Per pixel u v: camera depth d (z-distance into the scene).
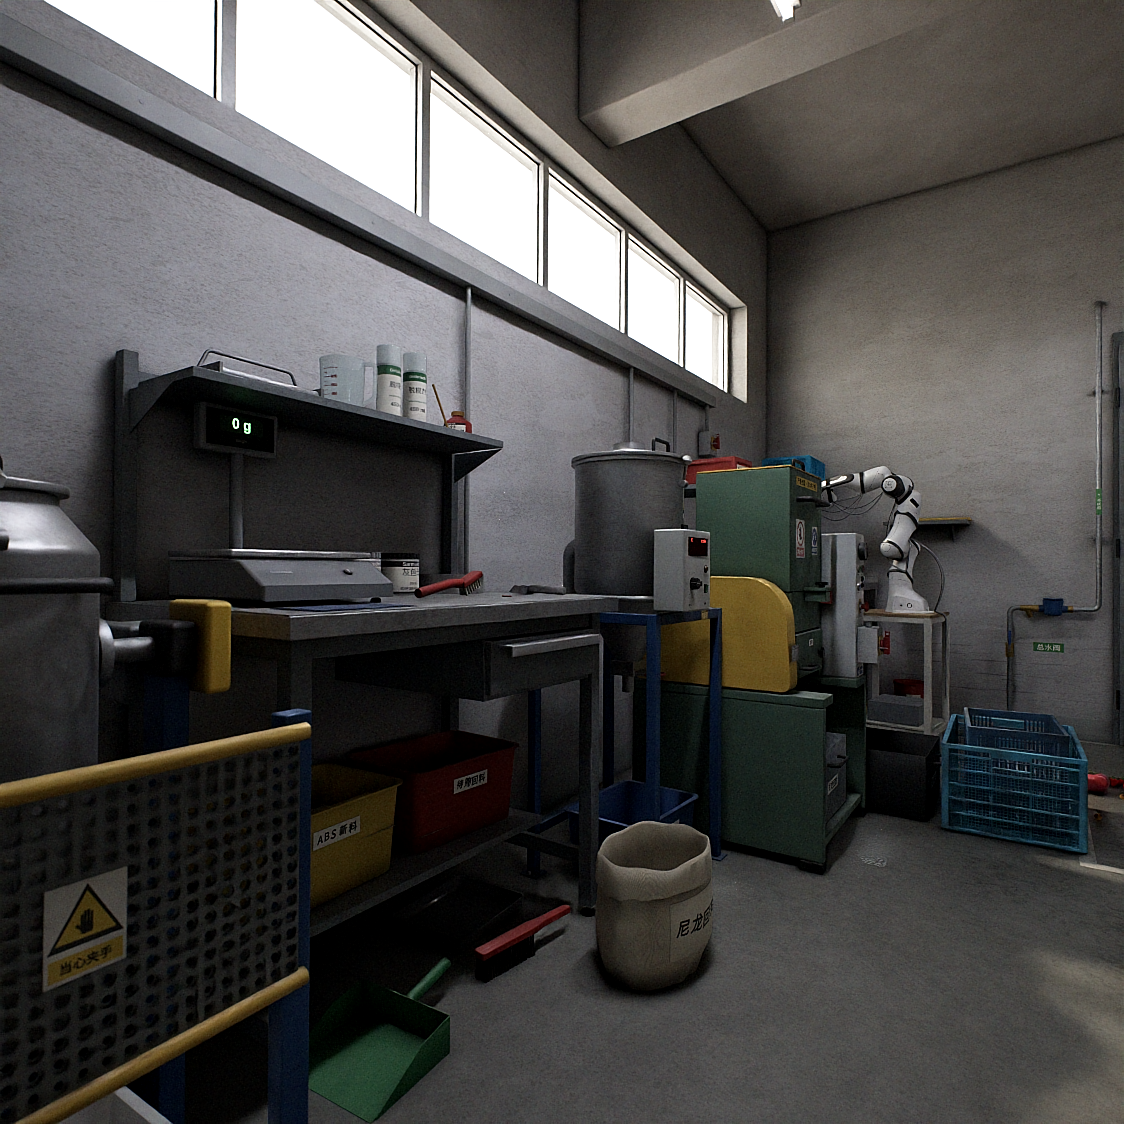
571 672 1.736
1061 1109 1.193
